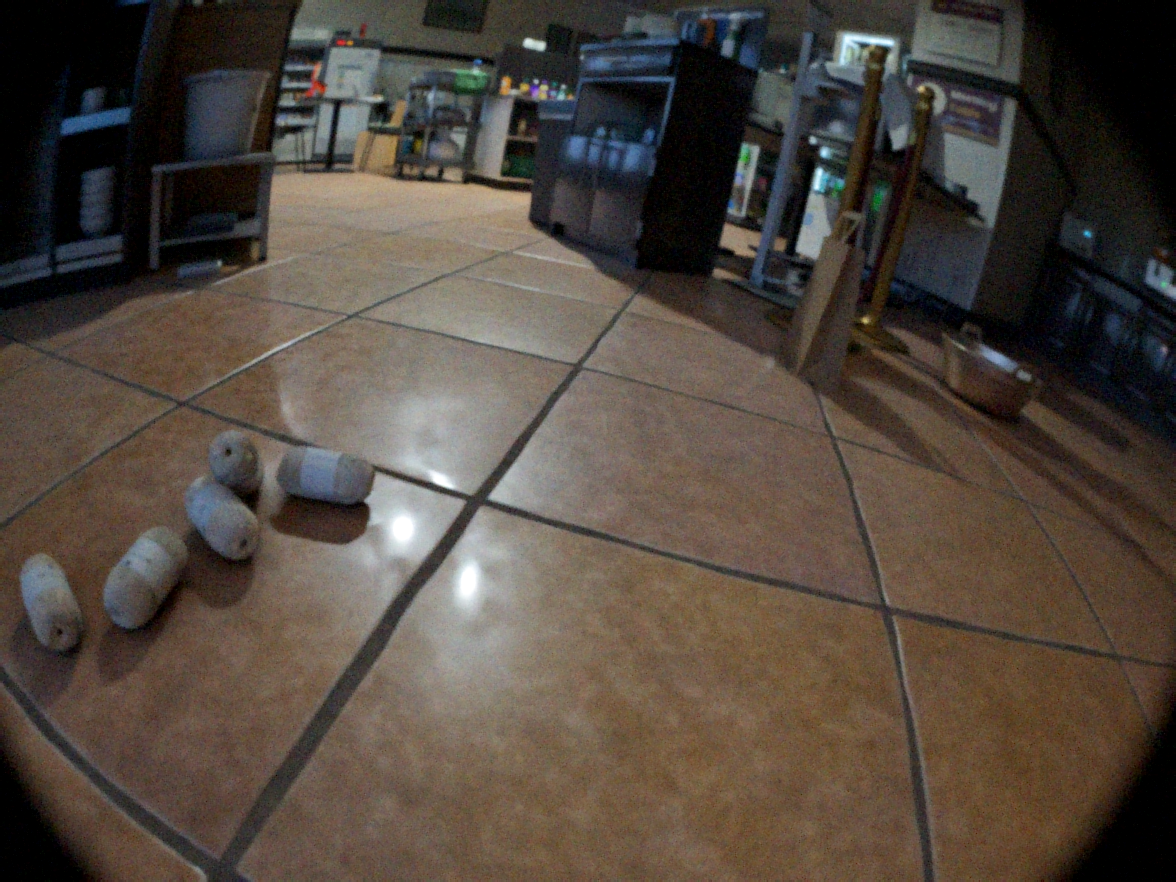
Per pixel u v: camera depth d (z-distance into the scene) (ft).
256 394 2.364
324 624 1.380
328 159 14.705
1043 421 4.990
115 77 3.309
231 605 1.342
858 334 5.704
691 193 6.134
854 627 1.720
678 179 5.945
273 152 17.615
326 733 1.109
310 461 1.734
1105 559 2.444
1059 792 1.070
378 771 1.056
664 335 4.146
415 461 2.138
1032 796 1.078
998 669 1.578
